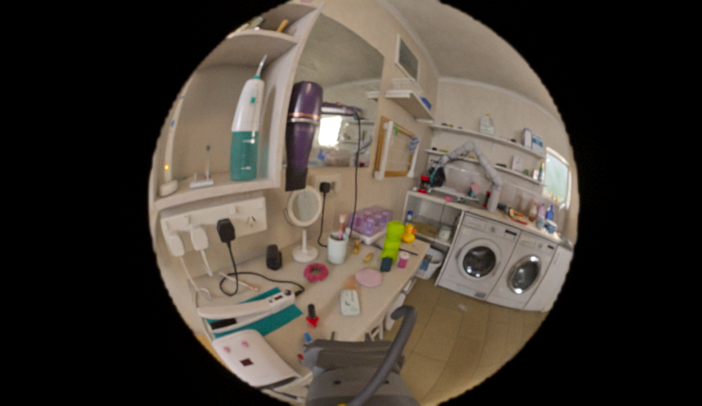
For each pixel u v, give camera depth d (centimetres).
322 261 57.7
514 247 108.9
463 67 120.7
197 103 20.5
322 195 72.7
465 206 130.8
